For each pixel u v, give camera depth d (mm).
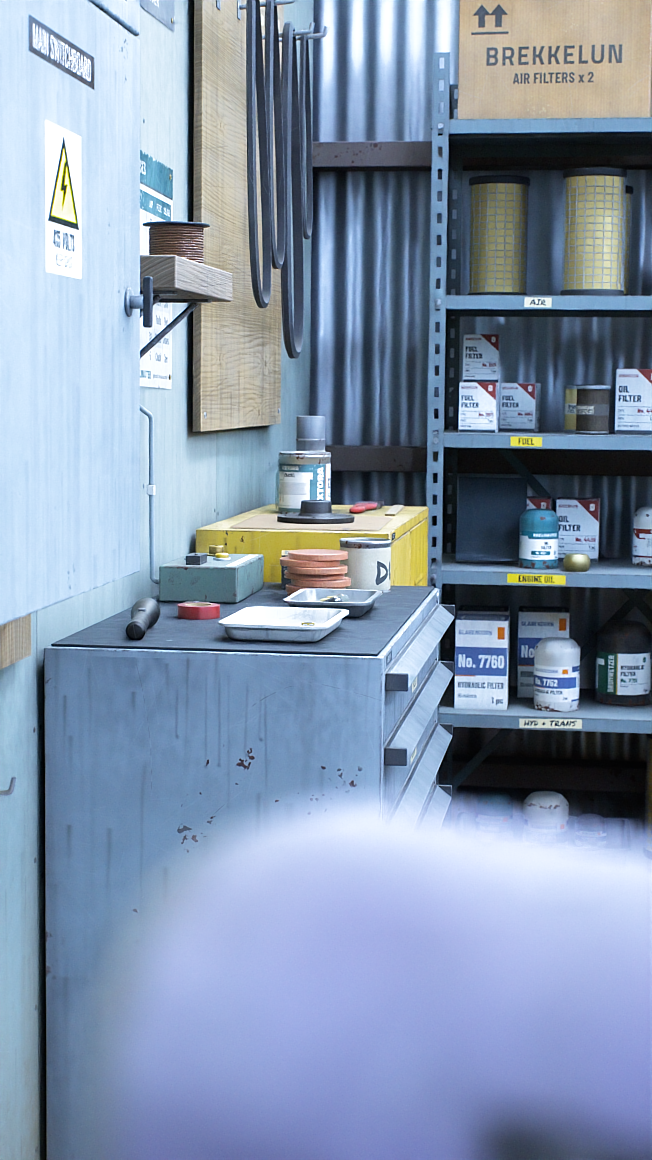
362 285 4934
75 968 2556
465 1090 167
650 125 4229
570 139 4603
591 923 174
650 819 4624
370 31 4862
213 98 3440
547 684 4455
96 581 2104
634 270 4816
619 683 4543
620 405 4441
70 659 2516
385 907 184
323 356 4956
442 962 176
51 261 1900
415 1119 169
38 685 2541
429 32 4839
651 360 4843
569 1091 162
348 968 180
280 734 2483
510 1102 164
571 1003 167
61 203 1930
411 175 4877
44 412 1890
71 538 1999
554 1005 167
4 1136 2440
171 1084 187
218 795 2504
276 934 188
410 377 4930
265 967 185
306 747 2480
